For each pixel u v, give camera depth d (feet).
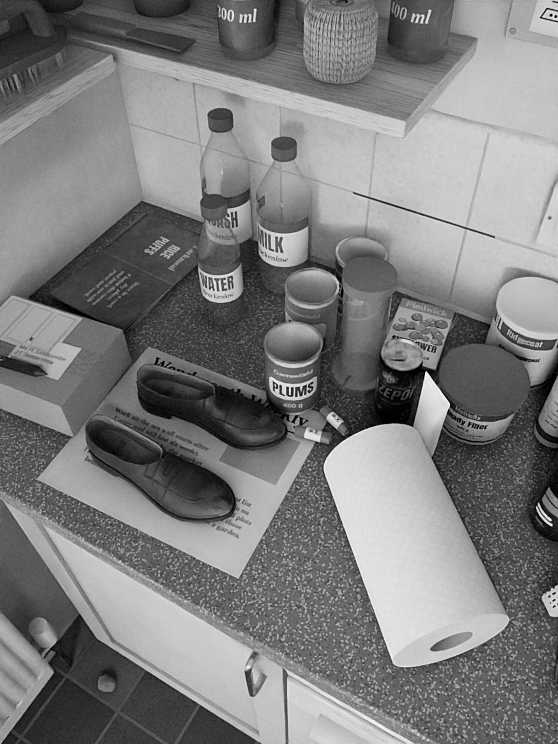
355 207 3.325
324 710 2.595
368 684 2.268
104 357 2.983
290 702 2.878
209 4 2.728
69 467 2.850
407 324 3.327
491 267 3.156
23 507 2.762
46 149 3.276
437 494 2.322
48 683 5.084
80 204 3.644
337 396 3.087
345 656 2.330
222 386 3.129
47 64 2.291
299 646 2.355
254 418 2.879
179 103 3.440
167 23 2.609
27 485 2.799
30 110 2.206
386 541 2.220
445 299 3.439
